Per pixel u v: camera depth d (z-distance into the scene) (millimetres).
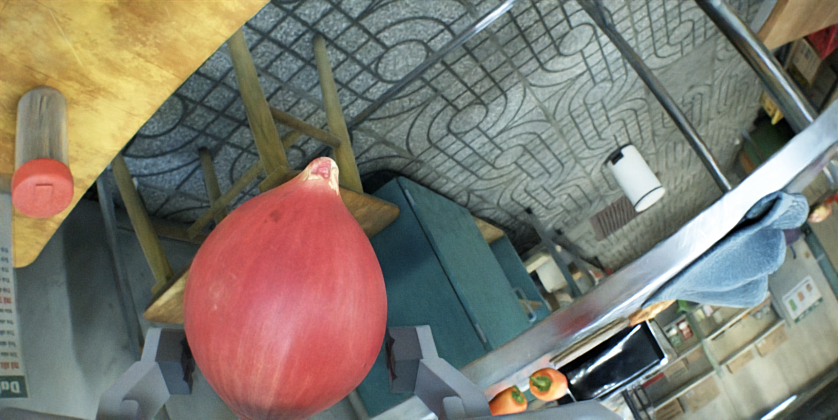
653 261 388
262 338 138
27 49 230
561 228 3060
